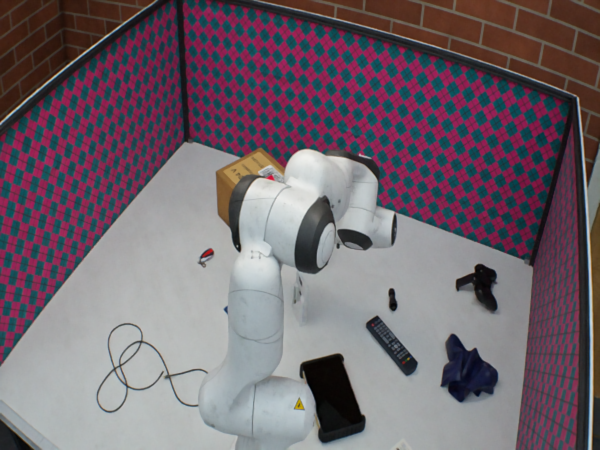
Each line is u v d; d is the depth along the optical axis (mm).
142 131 2115
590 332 987
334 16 2019
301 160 1056
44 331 1680
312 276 1928
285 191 1007
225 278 1898
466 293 1909
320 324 1784
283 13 1967
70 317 1730
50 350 1631
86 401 1522
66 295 1794
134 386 1576
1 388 1509
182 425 1503
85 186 1845
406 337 1764
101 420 1486
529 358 1642
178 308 1793
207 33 2160
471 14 1804
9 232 1515
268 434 1099
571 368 1074
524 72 1816
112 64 1837
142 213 2105
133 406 1529
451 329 1794
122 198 2082
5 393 1500
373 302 1860
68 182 1750
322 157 1076
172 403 1548
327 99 2083
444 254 2039
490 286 1873
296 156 1067
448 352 1695
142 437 1464
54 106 1601
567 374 1097
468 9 1801
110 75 1841
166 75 2187
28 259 1625
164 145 2295
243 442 1197
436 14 1858
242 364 1026
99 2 2429
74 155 1751
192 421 1514
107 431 1464
